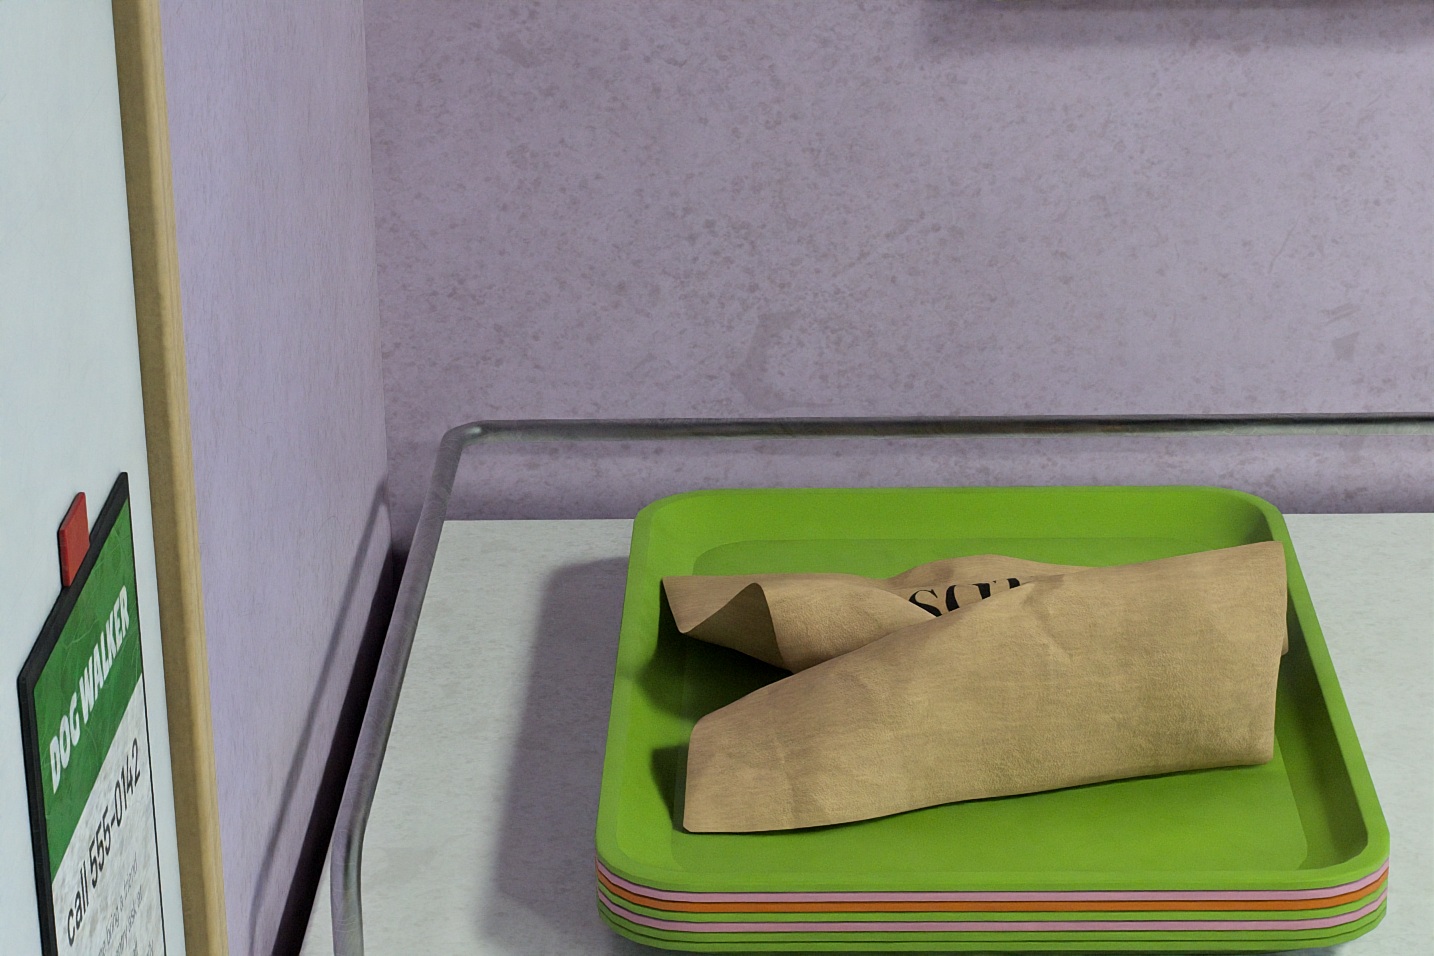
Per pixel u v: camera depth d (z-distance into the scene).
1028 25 1.780
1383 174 1.803
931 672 1.459
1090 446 1.858
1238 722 1.483
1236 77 1.787
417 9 1.784
